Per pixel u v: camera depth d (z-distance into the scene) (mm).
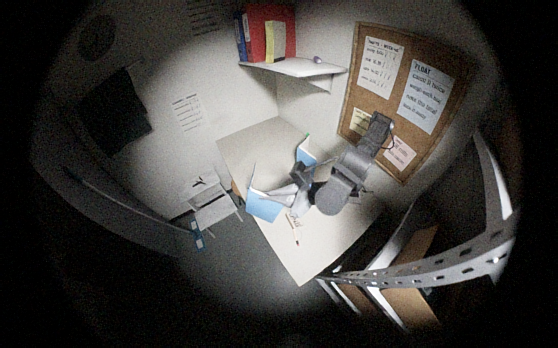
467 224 190
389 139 481
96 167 501
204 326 660
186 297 834
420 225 339
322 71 445
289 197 373
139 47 378
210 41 600
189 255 1128
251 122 1180
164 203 1154
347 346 474
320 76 561
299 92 873
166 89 645
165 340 432
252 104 1071
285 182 778
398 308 172
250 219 1393
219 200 1274
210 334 611
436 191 342
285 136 1042
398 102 375
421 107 300
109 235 464
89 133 370
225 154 959
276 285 963
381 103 442
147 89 567
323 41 504
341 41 434
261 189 759
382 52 318
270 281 989
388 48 290
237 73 840
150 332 435
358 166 258
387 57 315
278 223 631
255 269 1065
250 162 893
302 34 569
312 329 660
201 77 730
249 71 873
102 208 463
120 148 571
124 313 458
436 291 136
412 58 240
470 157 181
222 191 1264
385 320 270
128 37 292
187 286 912
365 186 717
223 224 1363
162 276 934
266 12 435
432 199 366
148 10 255
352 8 286
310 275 466
